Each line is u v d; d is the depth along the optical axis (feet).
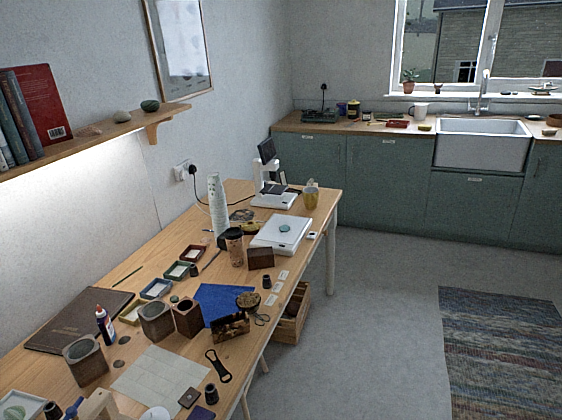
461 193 8.816
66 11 4.113
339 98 10.845
